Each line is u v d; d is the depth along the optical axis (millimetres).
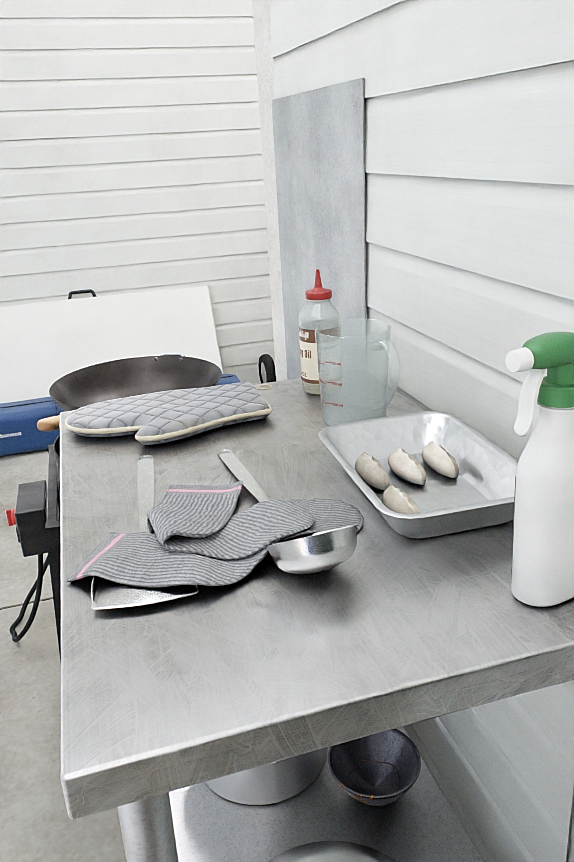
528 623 623
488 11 849
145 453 1012
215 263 3638
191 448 1020
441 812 1171
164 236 3520
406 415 970
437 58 969
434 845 1119
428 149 1028
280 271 1889
